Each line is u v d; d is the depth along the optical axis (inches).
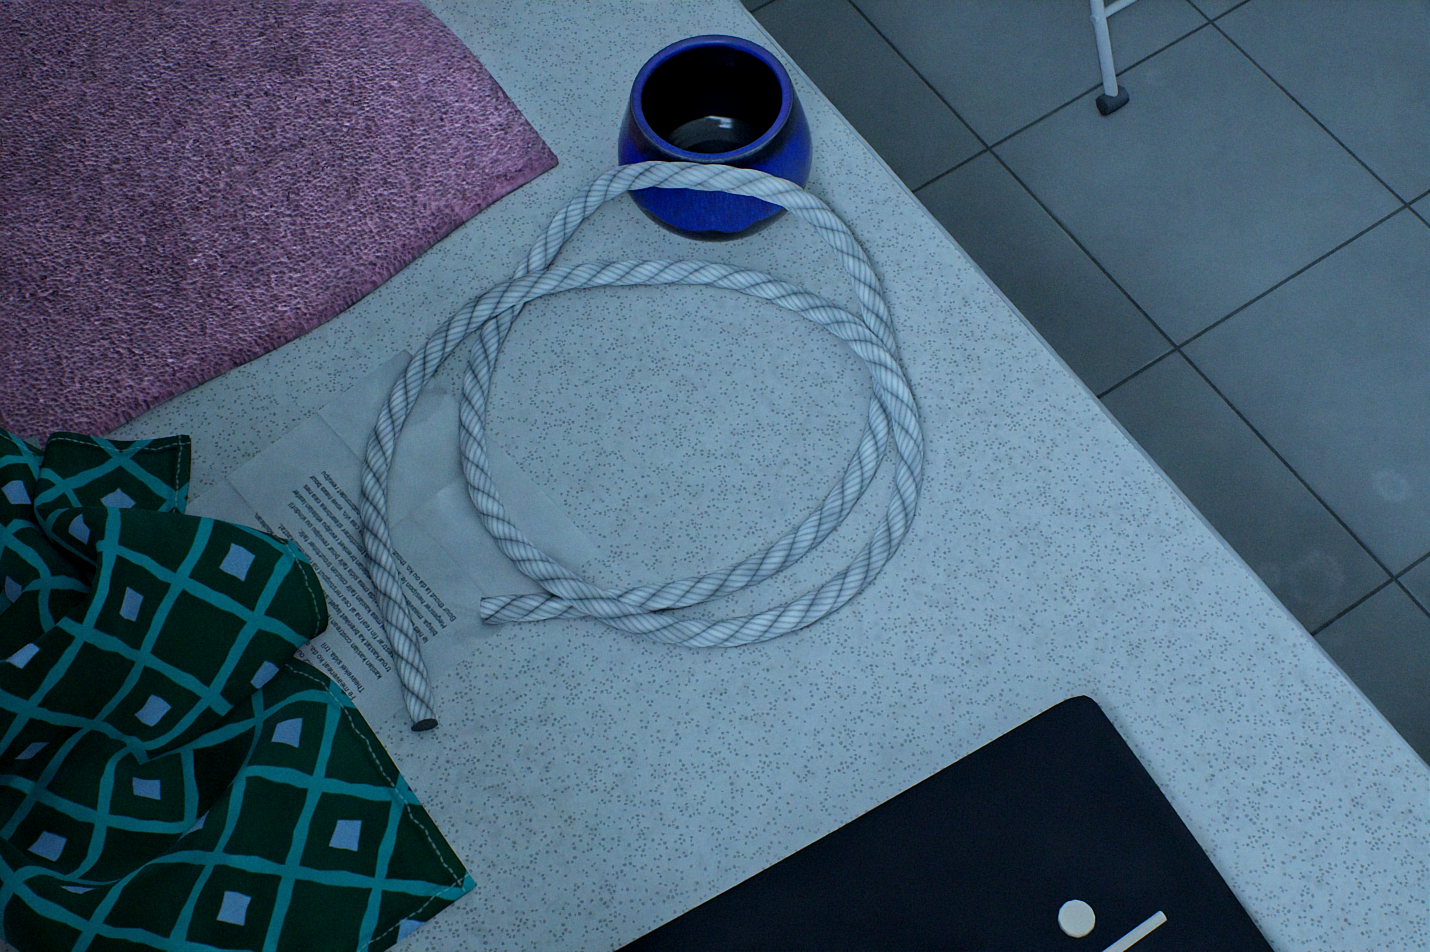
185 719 26.98
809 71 79.24
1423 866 25.55
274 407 29.90
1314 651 27.15
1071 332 72.33
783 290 30.10
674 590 27.57
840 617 27.71
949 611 27.69
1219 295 72.89
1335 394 70.51
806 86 32.70
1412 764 26.26
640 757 26.77
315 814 26.46
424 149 32.09
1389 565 66.97
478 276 30.99
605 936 25.53
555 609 27.56
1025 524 28.34
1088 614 27.58
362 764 26.82
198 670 27.25
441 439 29.47
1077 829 24.57
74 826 26.41
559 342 30.29
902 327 30.17
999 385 29.56
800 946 23.97
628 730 26.97
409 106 32.57
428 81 32.83
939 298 30.41
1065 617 27.57
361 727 27.07
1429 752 63.51
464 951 25.50
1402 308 72.26
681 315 30.45
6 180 32.19
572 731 27.00
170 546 27.02
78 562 27.72
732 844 26.09
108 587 26.13
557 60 33.21
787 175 29.89
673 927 24.18
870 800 26.32
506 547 27.87
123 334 30.46
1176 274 73.45
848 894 24.28
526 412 29.66
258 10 33.84
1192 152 76.34
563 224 30.16
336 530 28.75
